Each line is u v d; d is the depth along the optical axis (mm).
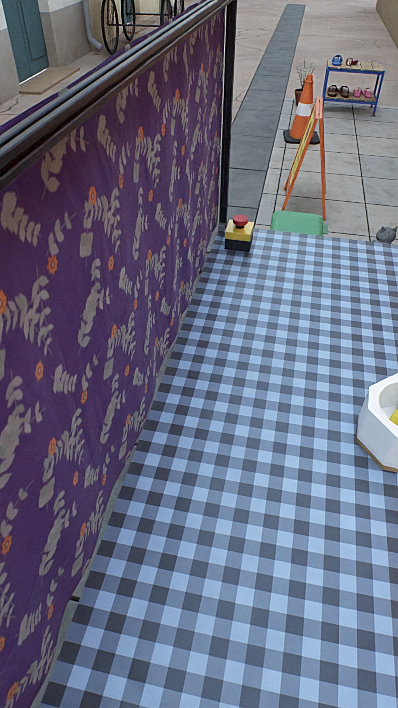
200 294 1125
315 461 791
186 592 638
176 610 621
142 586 643
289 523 711
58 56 5641
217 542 689
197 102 899
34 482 462
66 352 498
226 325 1043
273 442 819
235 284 1156
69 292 481
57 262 445
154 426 841
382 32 7836
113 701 547
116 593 636
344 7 9913
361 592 639
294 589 642
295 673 569
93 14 6373
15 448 416
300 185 3364
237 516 719
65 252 457
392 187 3365
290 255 1254
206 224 1191
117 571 657
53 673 566
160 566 663
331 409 873
